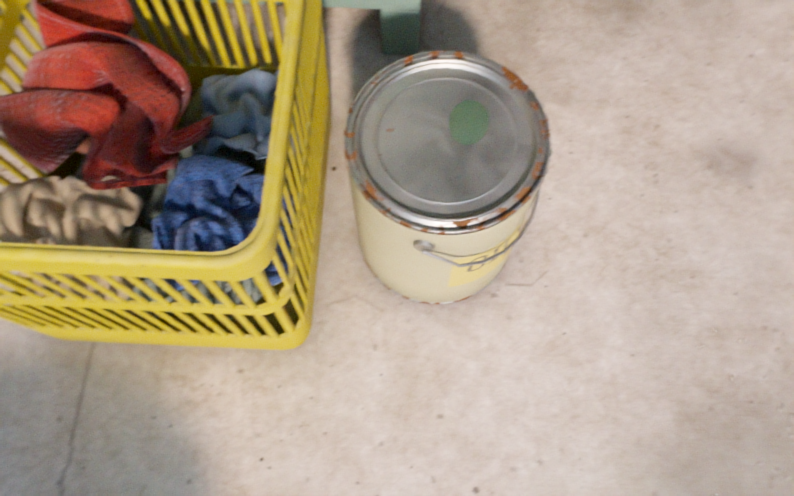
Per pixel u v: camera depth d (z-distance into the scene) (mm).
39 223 569
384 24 730
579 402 625
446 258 538
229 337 593
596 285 669
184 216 560
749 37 785
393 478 600
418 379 634
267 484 599
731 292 666
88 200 565
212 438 614
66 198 568
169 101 563
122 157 546
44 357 644
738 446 610
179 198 567
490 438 613
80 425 619
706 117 743
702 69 768
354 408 624
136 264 362
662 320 655
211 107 645
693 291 667
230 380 635
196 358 643
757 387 630
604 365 639
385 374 636
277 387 632
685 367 638
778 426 617
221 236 566
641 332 651
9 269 407
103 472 604
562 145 731
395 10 710
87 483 600
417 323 655
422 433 615
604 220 697
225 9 625
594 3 805
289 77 405
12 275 423
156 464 606
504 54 778
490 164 512
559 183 713
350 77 767
